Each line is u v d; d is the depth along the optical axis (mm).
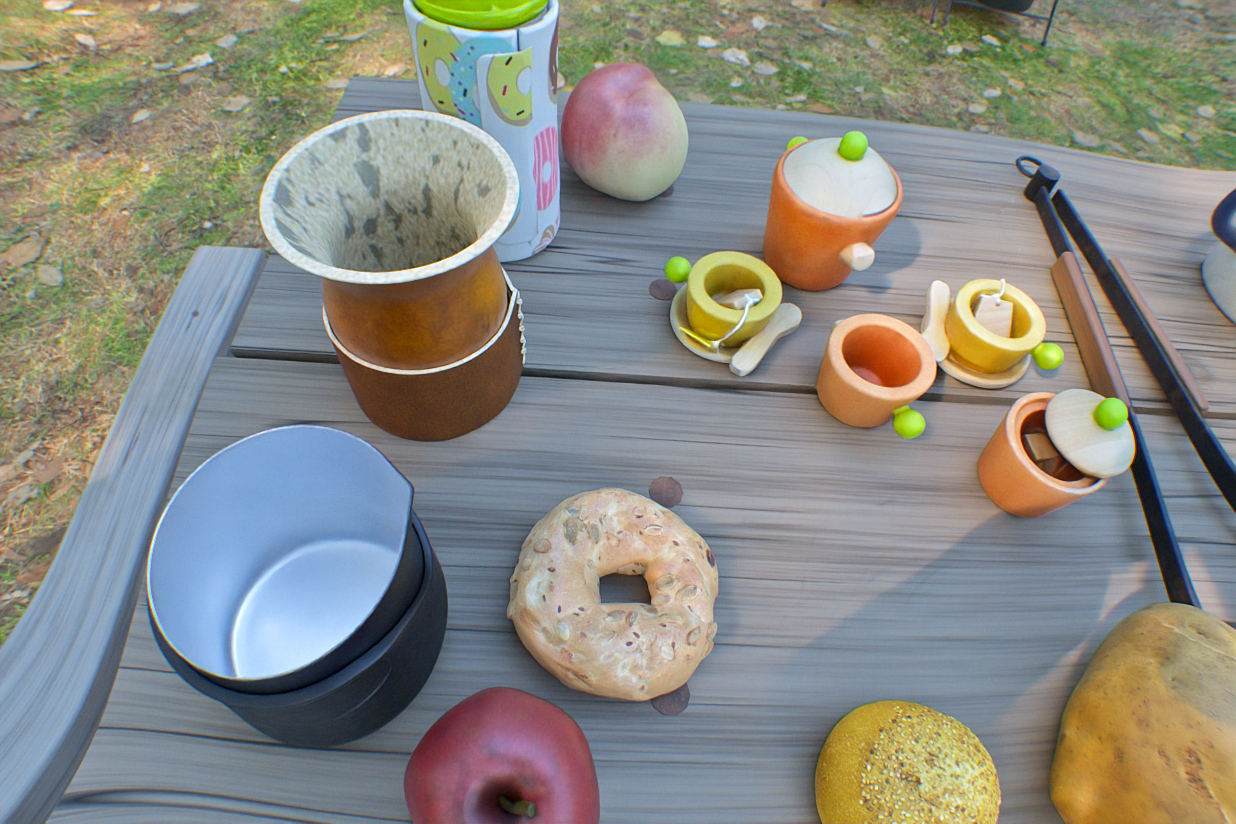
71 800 247
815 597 320
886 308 428
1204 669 242
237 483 248
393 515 281
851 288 435
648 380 388
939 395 395
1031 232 483
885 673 303
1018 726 292
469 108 333
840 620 315
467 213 303
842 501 349
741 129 520
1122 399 373
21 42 1819
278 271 404
